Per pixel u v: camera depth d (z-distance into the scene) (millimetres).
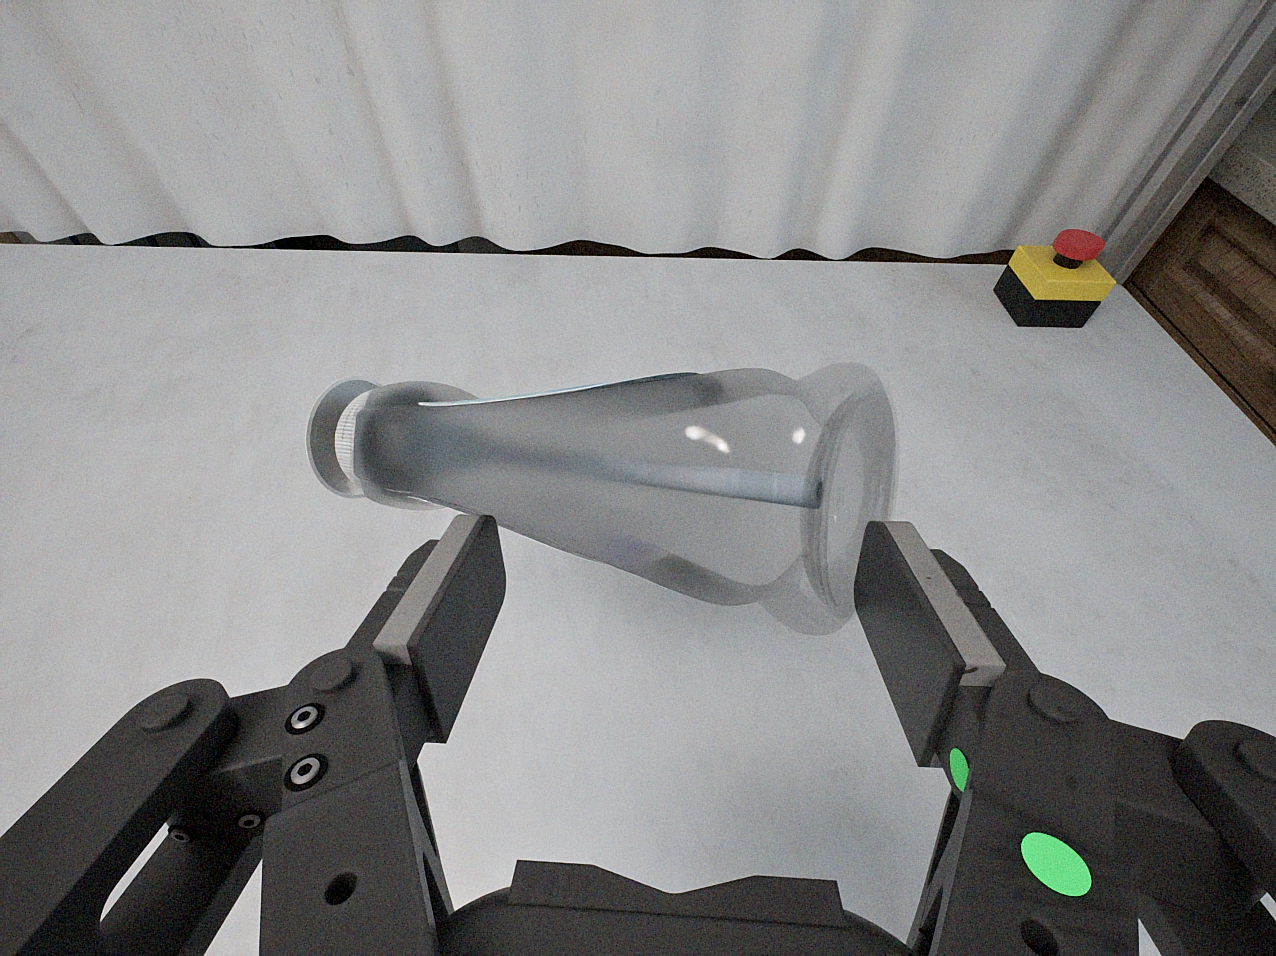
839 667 347
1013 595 379
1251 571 392
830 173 598
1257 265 652
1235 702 335
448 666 90
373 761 62
